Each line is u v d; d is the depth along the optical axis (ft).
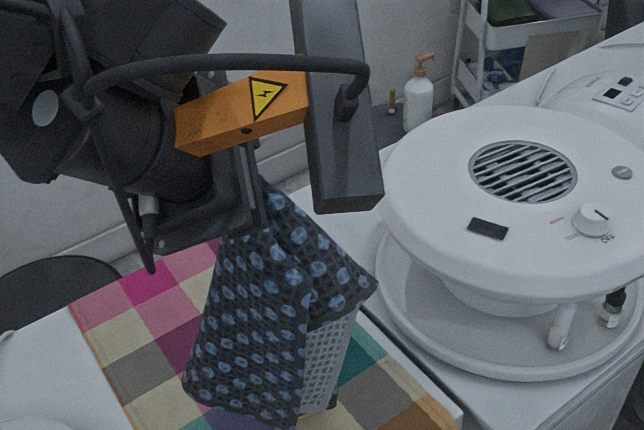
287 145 7.326
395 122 5.479
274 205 1.466
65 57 0.858
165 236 1.262
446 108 8.486
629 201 2.258
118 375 2.547
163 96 0.990
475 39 8.324
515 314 2.544
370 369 2.491
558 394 2.356
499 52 8.138
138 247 1.096
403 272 2.772
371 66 7.462
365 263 2.938
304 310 1.499
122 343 2.671
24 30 0.819
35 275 4.334
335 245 1.584
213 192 1.224
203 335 1.820
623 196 2.278
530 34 6.907
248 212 1.194
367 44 7.242
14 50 0.826
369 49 7.301
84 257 4.495
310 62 0.766
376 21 7.141
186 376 1.953
